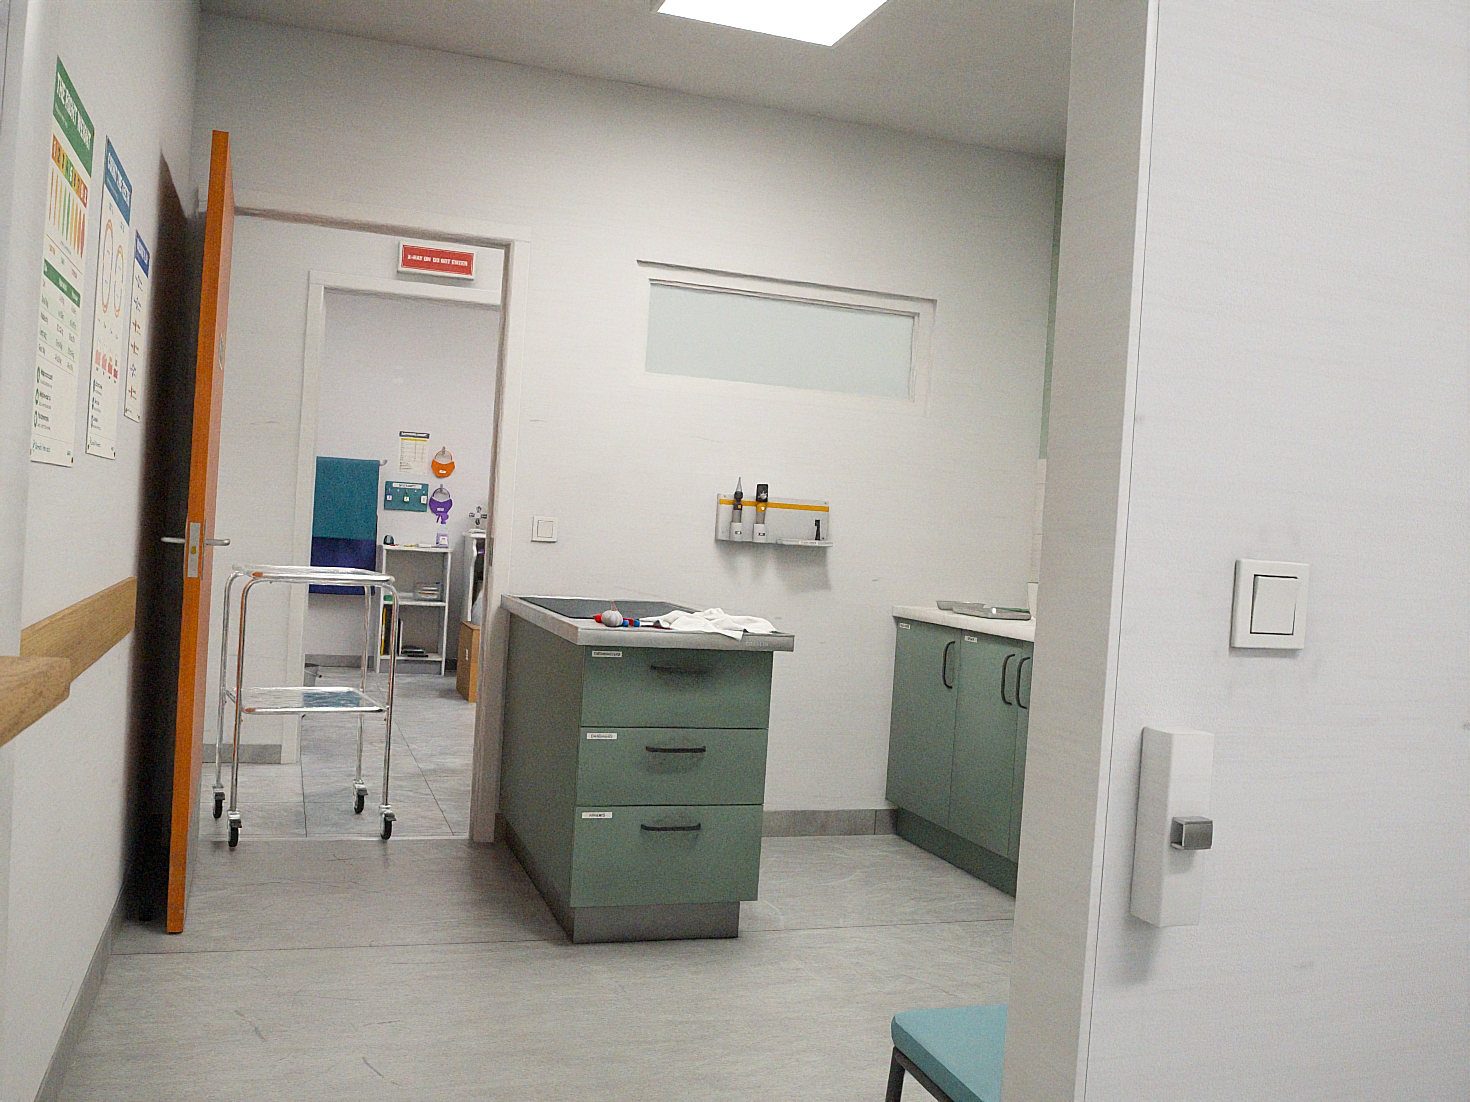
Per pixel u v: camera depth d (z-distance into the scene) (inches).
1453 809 53.72
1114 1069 48.53
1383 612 52.04
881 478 196.86
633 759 136.66
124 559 121.81
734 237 187.84
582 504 181.92
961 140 198.13
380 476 363.17
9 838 40.19
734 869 140.82
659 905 140.64
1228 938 50.06
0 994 39.73
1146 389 47.88
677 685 137.96
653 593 185.76
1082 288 50.56
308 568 188.24
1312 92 49.98
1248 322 49.31
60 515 85.09
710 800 139.63
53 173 74.32
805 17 150.91
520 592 179.50
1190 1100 49.77
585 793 135.09
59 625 82.26
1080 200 50.99
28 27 35.70
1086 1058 48.12
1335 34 50.27
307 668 298.48
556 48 169.92
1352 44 50.57
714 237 186.85
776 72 173.90
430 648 368.69
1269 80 49.28
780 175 189.82
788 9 148.89
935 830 187.66
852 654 196.31
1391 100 51.31
